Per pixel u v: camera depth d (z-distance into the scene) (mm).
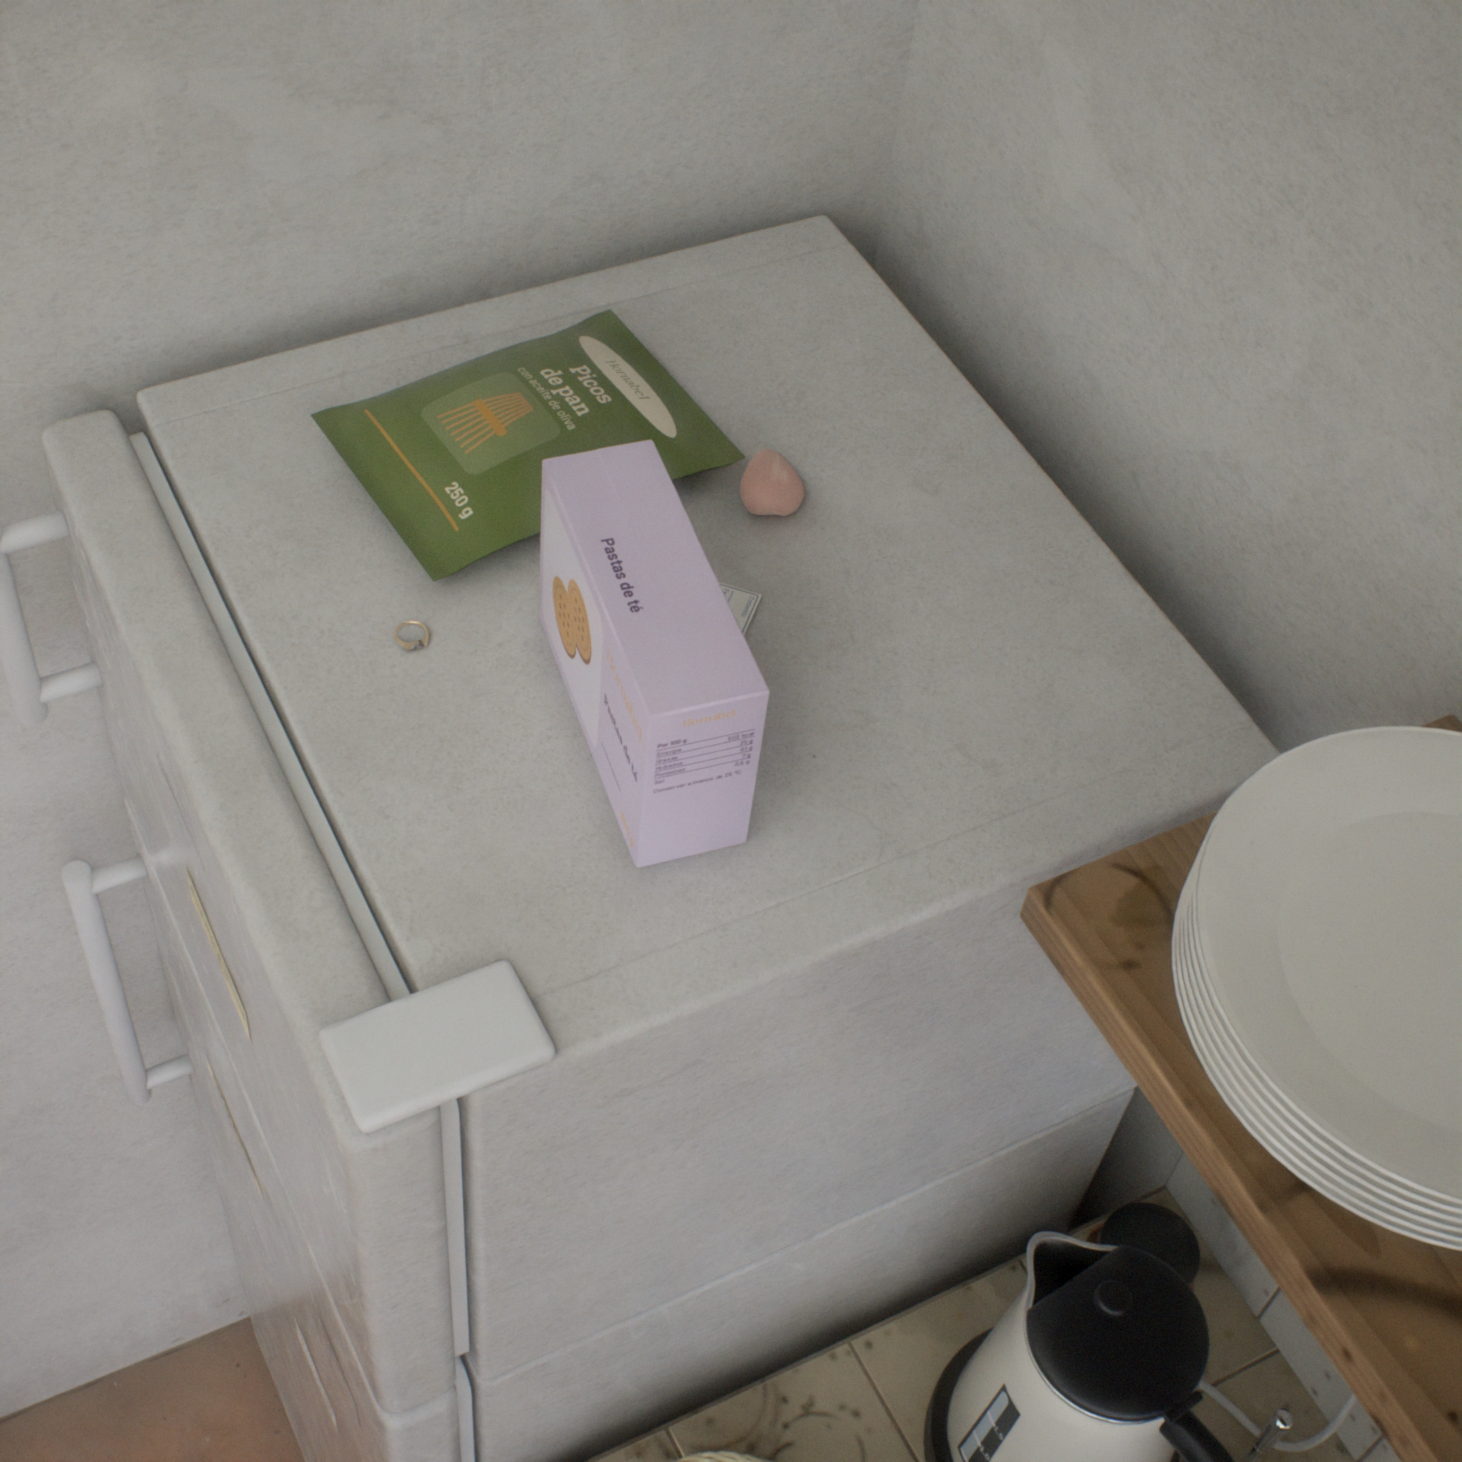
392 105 1253
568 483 1070
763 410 1307
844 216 1515
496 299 1355
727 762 1022
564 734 1122
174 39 1148
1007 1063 1277
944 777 1126
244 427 1256
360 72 1225
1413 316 1063
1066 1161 1477
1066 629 1206
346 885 1065
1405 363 1079
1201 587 1313
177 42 1151
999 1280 1525
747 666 998
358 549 1198
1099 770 1138
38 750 1518
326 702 1122
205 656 1140
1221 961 924
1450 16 973
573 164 1357
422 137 1282
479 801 1087
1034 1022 1248
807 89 1406
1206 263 1205
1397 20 1005
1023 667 1183
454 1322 1194
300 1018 1000
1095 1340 1264
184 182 1222
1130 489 1351
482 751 1109
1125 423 1333
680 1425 1432
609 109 1337
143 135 1184
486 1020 988
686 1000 1019
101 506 1208
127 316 1273
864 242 1546
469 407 1219
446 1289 1129
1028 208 1355
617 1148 1095
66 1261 2083
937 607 1208
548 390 1234
